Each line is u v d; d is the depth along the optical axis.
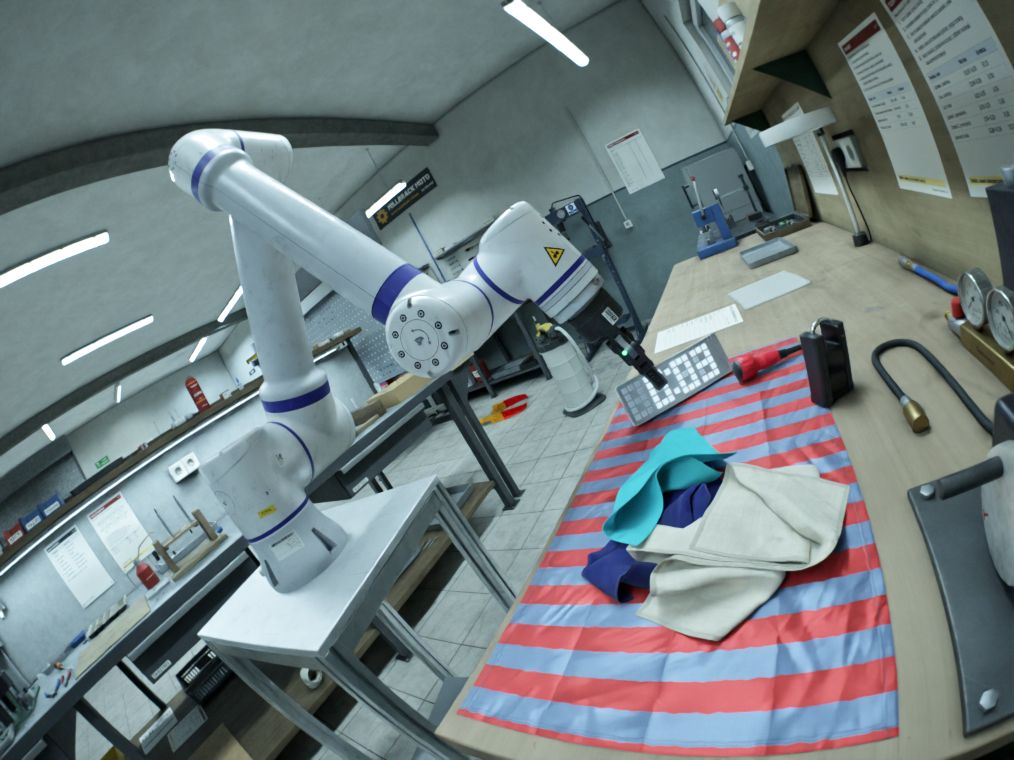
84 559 0.987
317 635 0.481
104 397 5.827
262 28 1.669
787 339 0.619
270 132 2.656
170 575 1.039
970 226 0.325
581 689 0.265
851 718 0.132
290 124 2.837
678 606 0.297
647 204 4.059
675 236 4.080
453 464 3.604
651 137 3.723
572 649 0.309
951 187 0.338
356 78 2.840
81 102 1.099
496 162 4.525
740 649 0.229
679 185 3.828
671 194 3.905
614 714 0.230
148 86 1.442
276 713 1.128
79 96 1.051
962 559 0.153
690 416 0.577
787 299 0.776
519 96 4.055
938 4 0.147
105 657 0.620
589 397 3.280
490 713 0.274
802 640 0.205
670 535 0.349
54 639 0.713
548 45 3.650
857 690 0.146
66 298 2.529
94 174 1.532
